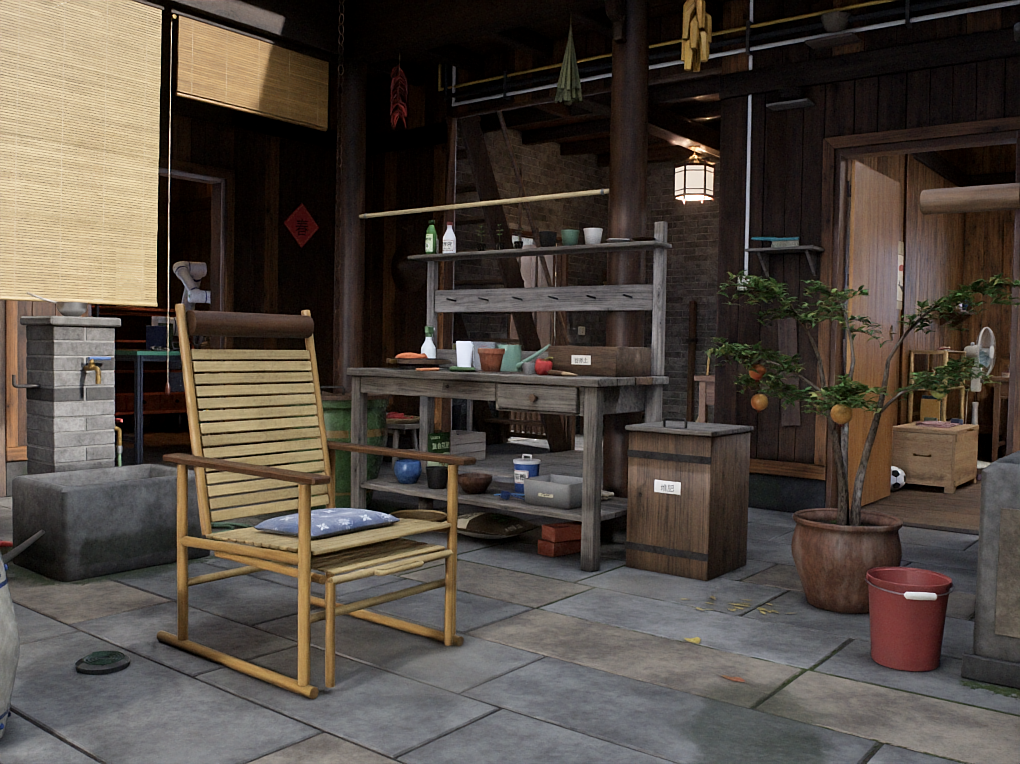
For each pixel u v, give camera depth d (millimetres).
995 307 8375
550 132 8899
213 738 2173
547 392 3975
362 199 5671
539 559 4099
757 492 5507
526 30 6114
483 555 4158
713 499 3761
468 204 5115
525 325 7855
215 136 6415
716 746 2179
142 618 3103
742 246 5533
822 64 5179
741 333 5549
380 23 5424
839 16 5040
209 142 6379
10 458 5389
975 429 6614
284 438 3057
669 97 7381
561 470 7065
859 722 2331
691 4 4263
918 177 7244
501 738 2210
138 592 3422
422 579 3711
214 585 3551
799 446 5344
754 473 5517
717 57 5601
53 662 2653
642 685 2577
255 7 5022
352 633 2999
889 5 4975
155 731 2202
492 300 4874
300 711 2350
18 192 4149
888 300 5813
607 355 4039
